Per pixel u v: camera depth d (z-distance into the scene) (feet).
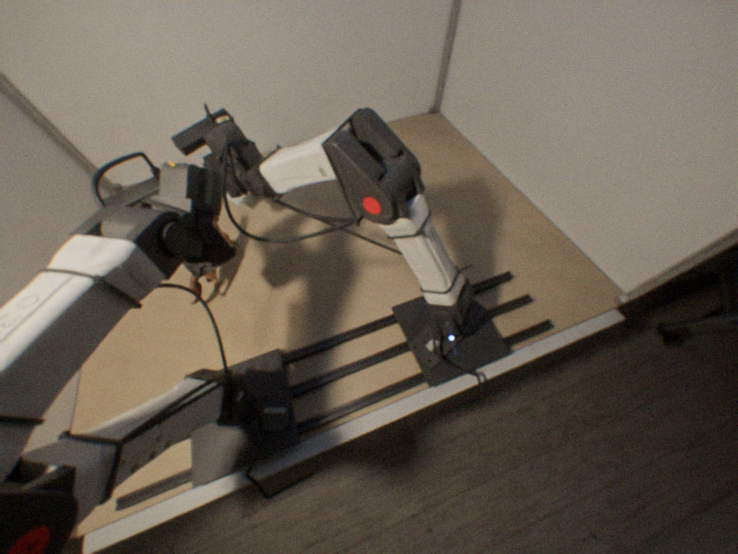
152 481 1.640
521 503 3.796
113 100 2.475
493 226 2.611
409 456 4.123
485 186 2.907
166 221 0.910
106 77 2.341
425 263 1.403
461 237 2.553
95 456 0.774
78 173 2.651
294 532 3.710
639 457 4.030
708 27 1.395
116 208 0.897
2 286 1.690
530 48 2.276
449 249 2.484
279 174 1.449
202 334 2.124
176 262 0.959
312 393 1.874
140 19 2.150
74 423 1.820
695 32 1.439
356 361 1.913
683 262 1.739
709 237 1.637
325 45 2.709
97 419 1.829
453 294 1.516
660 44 1.572
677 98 1.577
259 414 1.579
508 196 2.818
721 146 1.481
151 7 2.121
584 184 2.219
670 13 1.499
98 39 2.155
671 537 3.511
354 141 1.059
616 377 4.620
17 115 2.201
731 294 4.323
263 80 2.758
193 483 1.559
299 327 2.130
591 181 2.162
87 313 0.720
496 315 2.104
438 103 3.592
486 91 2.846
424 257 1.369
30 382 0.618
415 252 1.375
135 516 1.564
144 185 1.265
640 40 1.644
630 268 2.099
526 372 4.706
